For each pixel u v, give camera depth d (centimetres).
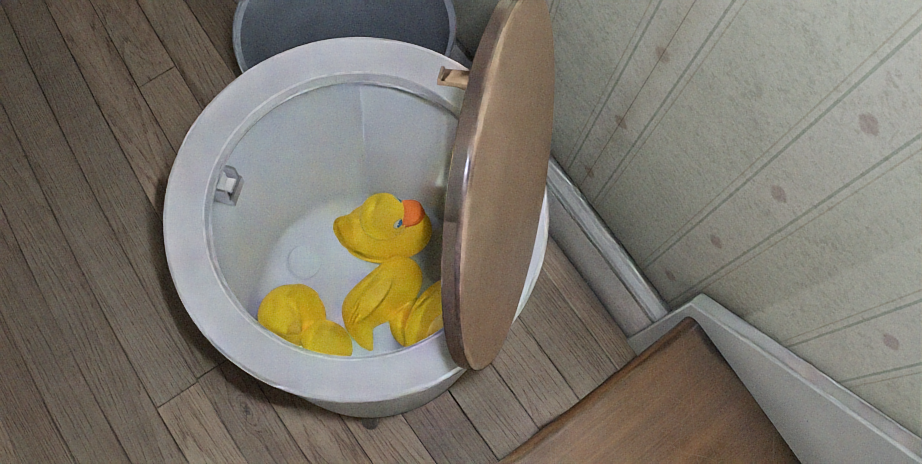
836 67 36.3
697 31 44.9
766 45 40.2
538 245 43.5
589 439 59.8
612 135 62.6
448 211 26.0
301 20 75.9
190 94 88.2
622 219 70.0
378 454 76.2
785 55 39.2
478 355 32.1
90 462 73.1
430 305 61.8
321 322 63.5
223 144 44.6
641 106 55.9
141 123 86.5
